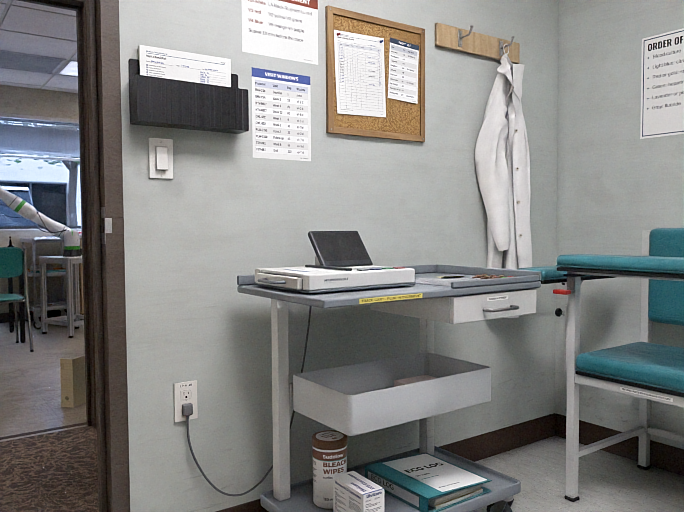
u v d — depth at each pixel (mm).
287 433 1869
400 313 1907
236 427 1935
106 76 1663
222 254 1888
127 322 1729
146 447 1772
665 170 2429
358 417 1638
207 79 1824
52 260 5564
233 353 1921
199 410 1862
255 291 1749
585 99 2702
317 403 1749
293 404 1860
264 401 1990
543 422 2828
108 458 1724
